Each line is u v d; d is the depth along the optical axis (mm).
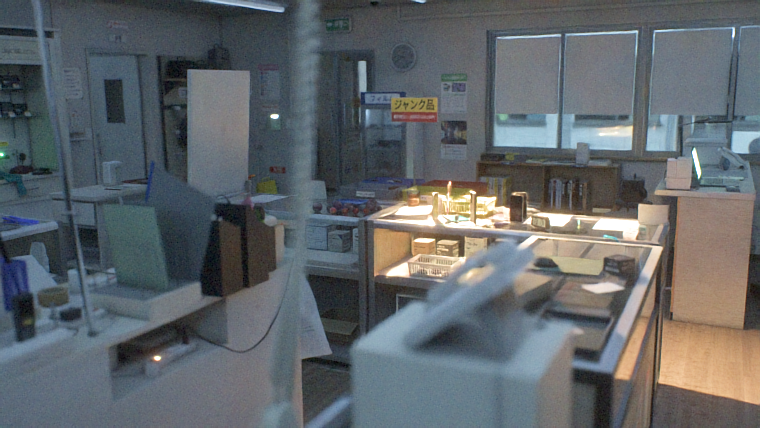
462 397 1200
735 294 4720
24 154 6412
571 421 1887
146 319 2247
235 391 2670
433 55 7580
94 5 7031
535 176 7296
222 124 4600
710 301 4797
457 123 7588
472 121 7510
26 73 6316
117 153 8144
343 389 3871
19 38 5819
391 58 7767
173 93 8086
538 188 7303
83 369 2014
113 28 7264
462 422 1208
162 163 8027
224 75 4546
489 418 1184
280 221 5408
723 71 6459
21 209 5953
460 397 1202
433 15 7488
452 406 1212
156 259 2300
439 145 7723
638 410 2672
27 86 6339
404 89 7797
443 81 7578
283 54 8418
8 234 3682
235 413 2680
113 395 2185
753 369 4081
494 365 1188
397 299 3977
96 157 7168
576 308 2324
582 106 7035
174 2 7310
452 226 3679
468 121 7529
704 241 4750
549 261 2807
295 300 1263
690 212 4758
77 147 6963
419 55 7651
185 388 2413
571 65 7016
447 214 3956
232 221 2578
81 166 7022
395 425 1270
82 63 6949
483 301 1178
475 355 1217
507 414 1168
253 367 2764
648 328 2862
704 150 6170
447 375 1206
